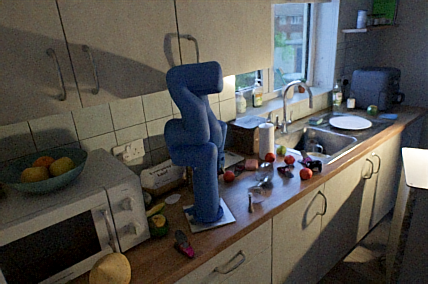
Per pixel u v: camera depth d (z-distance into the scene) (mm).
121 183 914
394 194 2237
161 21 964
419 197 1321
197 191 1075
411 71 2557
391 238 1762
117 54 899
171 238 1046
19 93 763
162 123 1428
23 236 766
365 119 2009
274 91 2207
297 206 1324
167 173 1305
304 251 1484
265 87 2138
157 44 975
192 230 1065
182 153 1027
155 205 1248
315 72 2461
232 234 1043
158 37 971
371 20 2361
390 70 2133
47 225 798
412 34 2474
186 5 1008
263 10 1244
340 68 2373
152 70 986
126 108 1290
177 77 871
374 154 1751
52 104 819
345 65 2412
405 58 2565
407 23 2480
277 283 1384
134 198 953
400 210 1551
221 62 1168
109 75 899
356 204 1783
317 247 1573
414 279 1471
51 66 794
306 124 2066
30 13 736
